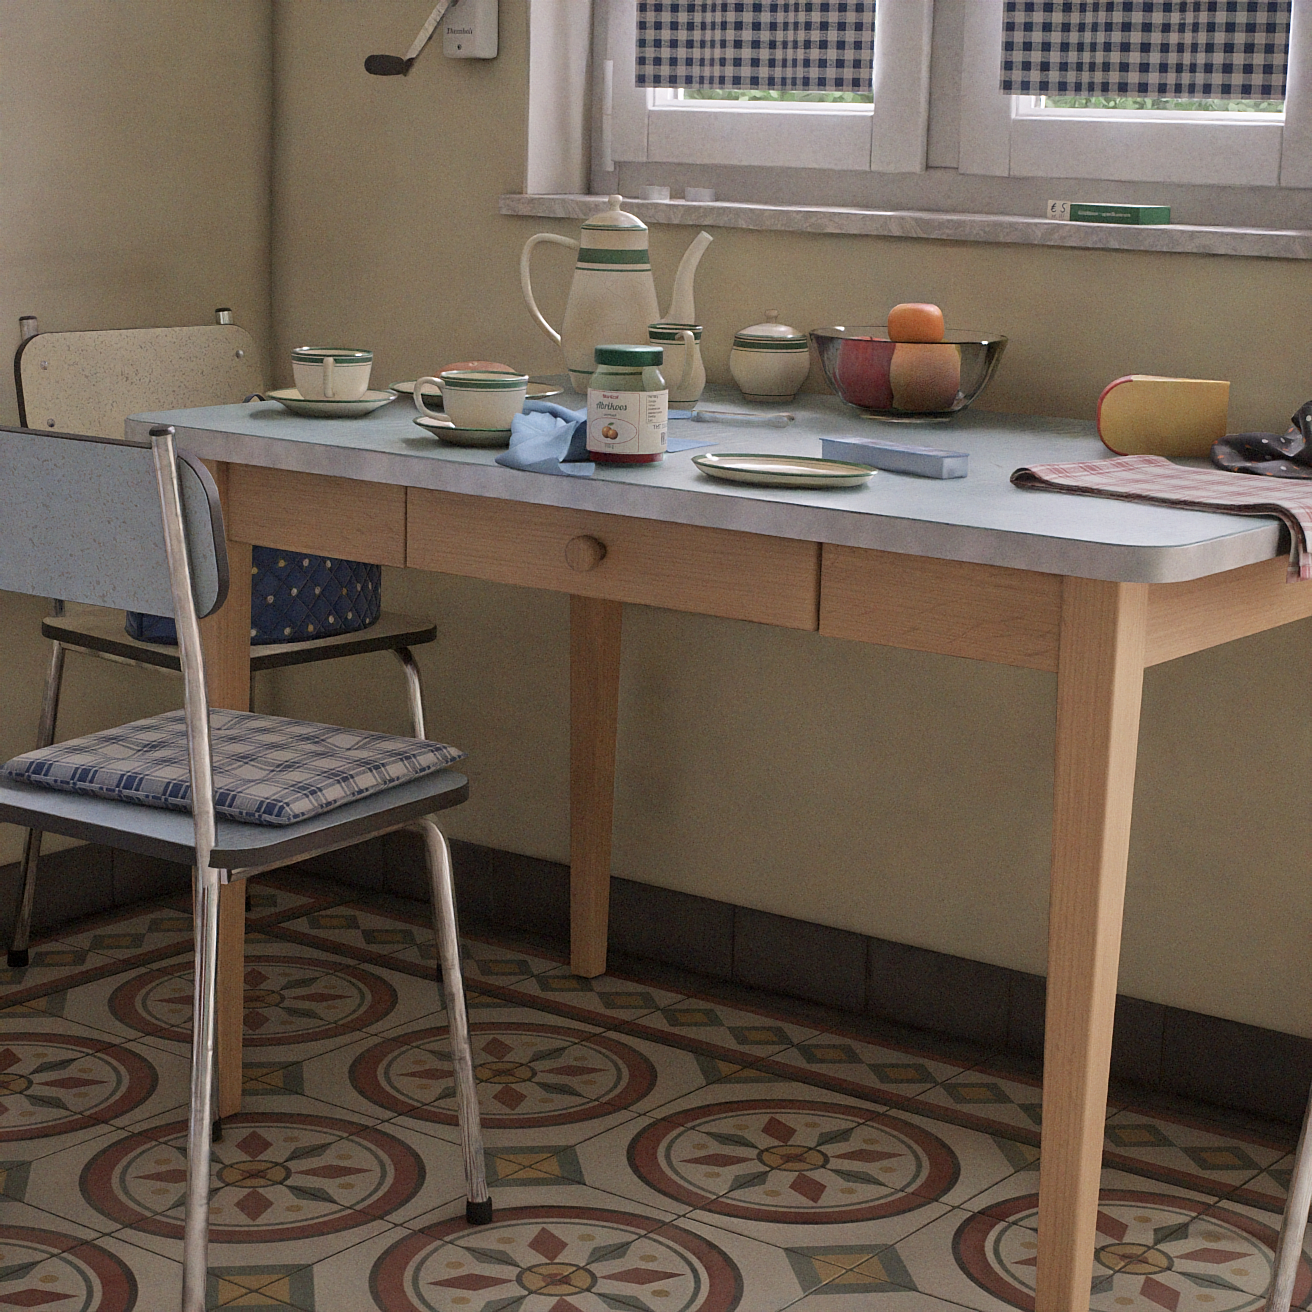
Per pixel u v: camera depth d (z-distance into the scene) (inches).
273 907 146.93
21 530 93.25
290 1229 104.90
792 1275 101.96
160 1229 104.57
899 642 92.15
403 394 121.95
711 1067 124.03
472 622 143.69
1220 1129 118.06
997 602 89.63
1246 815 118.40
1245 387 115.56
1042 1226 91.69
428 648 145.85
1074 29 122.34
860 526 89.32
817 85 130.13
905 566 91.57
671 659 136.10
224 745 100.85
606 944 136.77
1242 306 115.11
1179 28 119.24
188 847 91.88
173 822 94.68
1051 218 122.07
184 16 141.08
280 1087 120.19
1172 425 106.10
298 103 145.81
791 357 122.25
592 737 133.47
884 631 92.44
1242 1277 102.87
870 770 129.87
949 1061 125.68
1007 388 122.44
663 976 136.95
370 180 143.52
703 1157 113.29
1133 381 105.69
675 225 132.12
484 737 144.36
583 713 133.58
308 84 145.18
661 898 138.31
